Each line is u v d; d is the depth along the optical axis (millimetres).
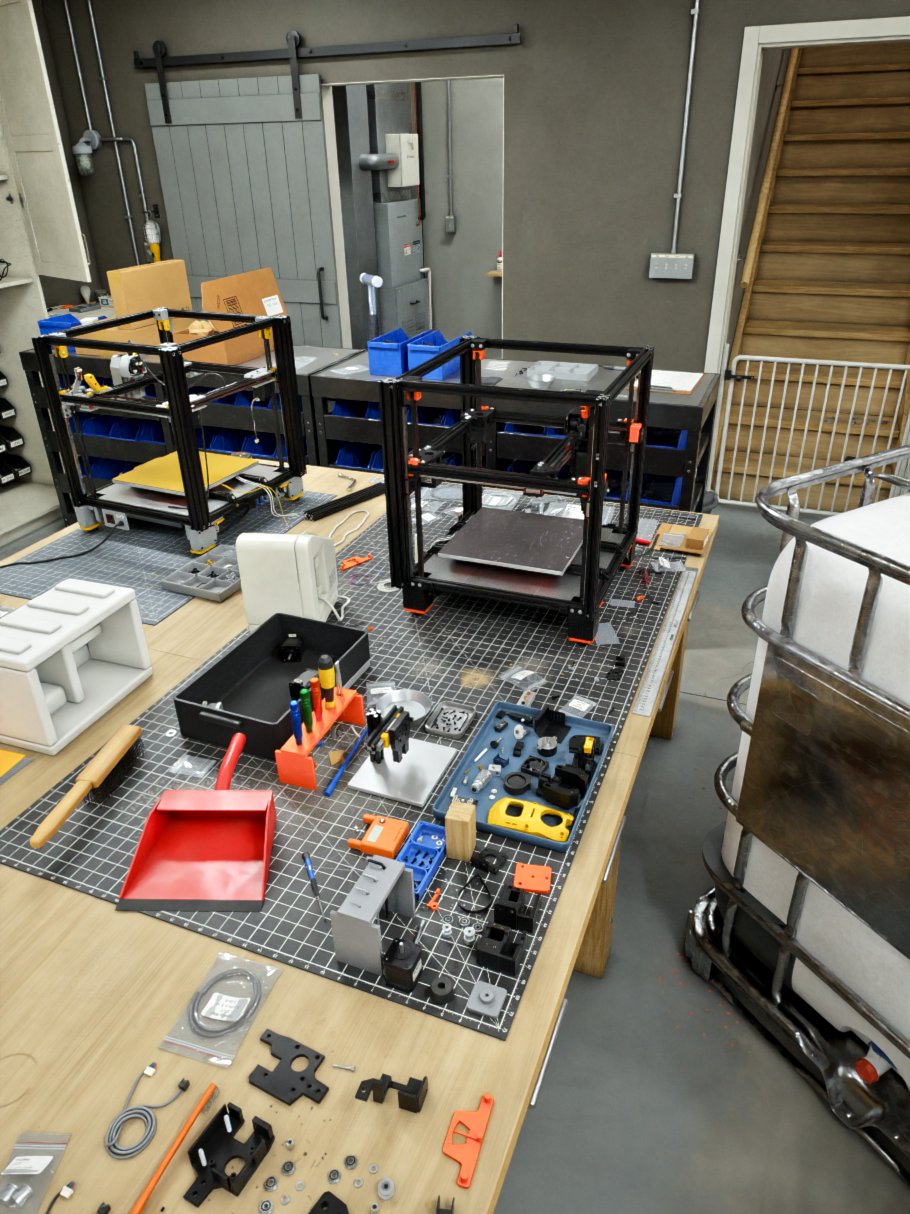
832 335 4782
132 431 4086
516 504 2657
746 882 1822
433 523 2538
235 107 4462
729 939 1901
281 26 4249
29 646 1543
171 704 1739
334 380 3326
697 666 3212
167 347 2114
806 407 4794
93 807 1471
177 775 1542
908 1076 1564
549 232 4217
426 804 1461
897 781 1372
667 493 3324
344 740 1622
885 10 3367
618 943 2115
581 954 2011
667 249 4052
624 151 3933
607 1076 1815
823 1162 1655
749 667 3199
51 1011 1127
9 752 1613
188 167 4723
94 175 5025
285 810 1455
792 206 5267
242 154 4572
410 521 1922
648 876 2304
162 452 3823
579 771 1471
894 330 4768
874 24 3388
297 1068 1051
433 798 1474
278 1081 1030
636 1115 1742
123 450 3905
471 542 2063
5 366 4568
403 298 5818
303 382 3383
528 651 1891
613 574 1991
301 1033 1092
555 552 2003
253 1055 1067
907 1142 1583
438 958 1184
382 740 1471
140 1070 1052
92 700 1724
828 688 1447
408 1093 1017
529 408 3079
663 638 1928
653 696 1729
